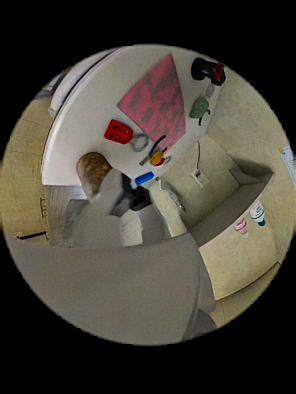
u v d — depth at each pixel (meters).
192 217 0.521
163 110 0.134
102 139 0.120
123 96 0.076
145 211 0.068
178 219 0.558
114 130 0.113
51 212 0.210
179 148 0.368
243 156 0.293
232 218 0.265
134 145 0.178
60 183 0.116
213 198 0.465
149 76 0.058
